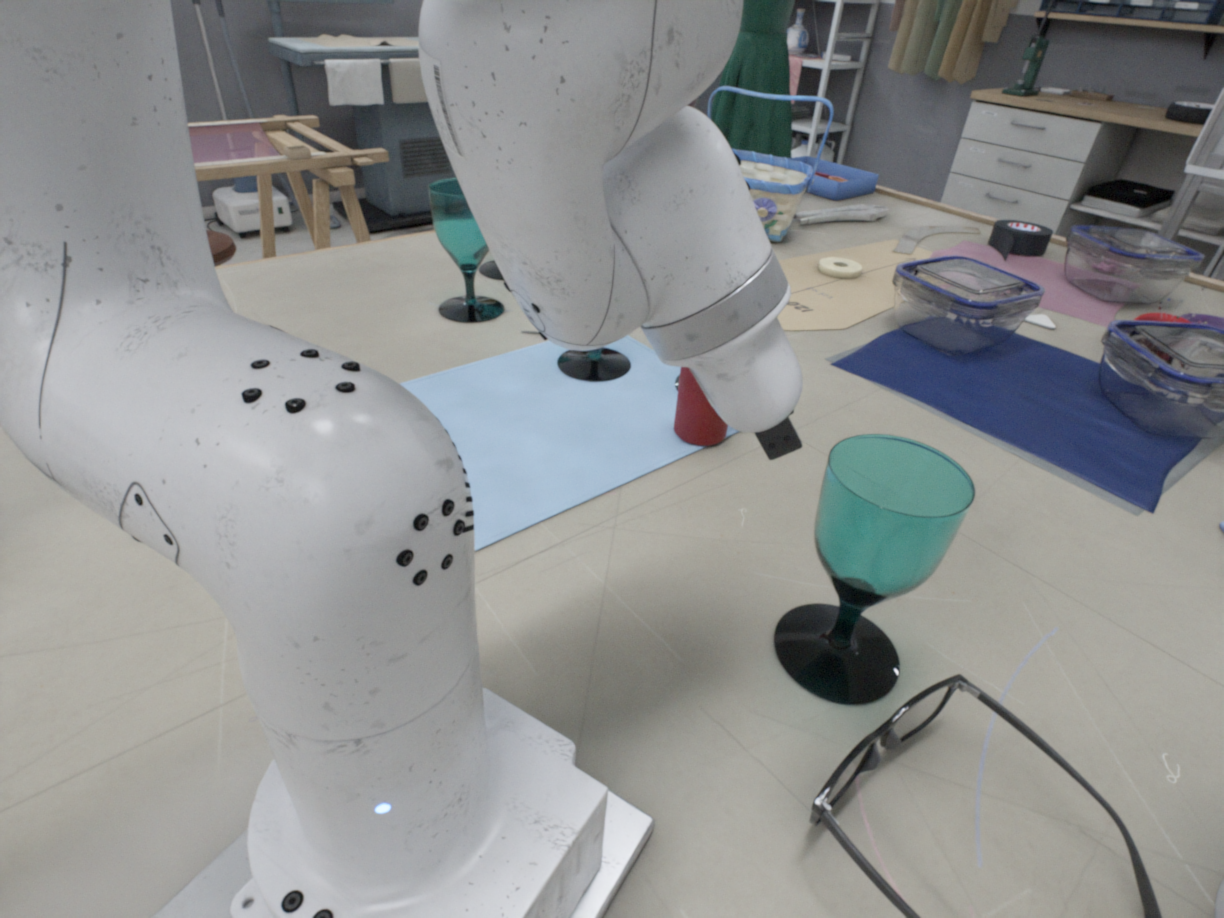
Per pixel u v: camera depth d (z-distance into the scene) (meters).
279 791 0.305
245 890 0.336
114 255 0.217
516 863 0.287
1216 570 0.591
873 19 4.239
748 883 0.366
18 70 0.187
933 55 3.815
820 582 0.552
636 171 0.298
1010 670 0.491
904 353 0.904
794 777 0.416
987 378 0.858
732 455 0.691
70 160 0.202
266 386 0.184
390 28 4.032
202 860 0.361
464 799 0.277
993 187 3.570
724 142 0.313
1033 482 0.682
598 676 0.468
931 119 4.205
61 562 0.525
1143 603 0.553
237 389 0.184
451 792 0.265
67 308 0.209
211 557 0.181
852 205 1.425
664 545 0.578
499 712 0.343
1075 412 0.800
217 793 0.389
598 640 0.493
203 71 3.584
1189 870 0.385
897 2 3.888
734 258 0.320
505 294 0.991
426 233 1.187
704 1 0.232
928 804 0.407
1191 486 0.692
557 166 0.239
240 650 0.210
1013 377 0.865
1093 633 0.524
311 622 0.185
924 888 0.369
